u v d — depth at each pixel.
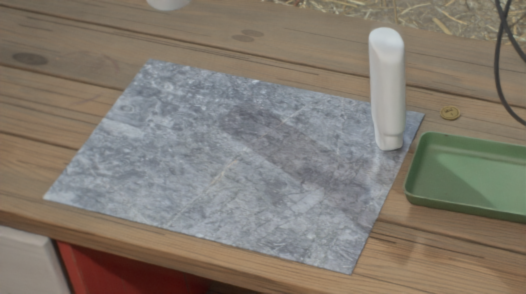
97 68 1.538
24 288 1.450
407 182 1.320
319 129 1.423
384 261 1.259
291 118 1.441
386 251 1.270
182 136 1.425
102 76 1.524
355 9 3.111
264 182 1.358
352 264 1.256
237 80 1.502
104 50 1.566
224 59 1.540
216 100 1.474
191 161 1.391
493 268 1.245
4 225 1.372
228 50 1.560
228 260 1.271
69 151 1.417
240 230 1.301
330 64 1.521
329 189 1.344
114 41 1.581
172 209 1.331
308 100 1.465
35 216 1.336
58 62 1.551
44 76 1.530
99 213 1.335
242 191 1.348
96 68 1.538
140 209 1.334
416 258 1.261
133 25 1.606
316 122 1.433
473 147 1.372
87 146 1.419
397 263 1.256
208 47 1.561
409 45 1.544
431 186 1.338
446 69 1.502
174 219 1.319
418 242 1.278
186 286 1.763
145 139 1.424
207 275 1.292
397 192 1.338
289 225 1.304
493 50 1.527
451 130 1.413
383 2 3.129
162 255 1.295
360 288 1.232
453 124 1.421
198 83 1.501
